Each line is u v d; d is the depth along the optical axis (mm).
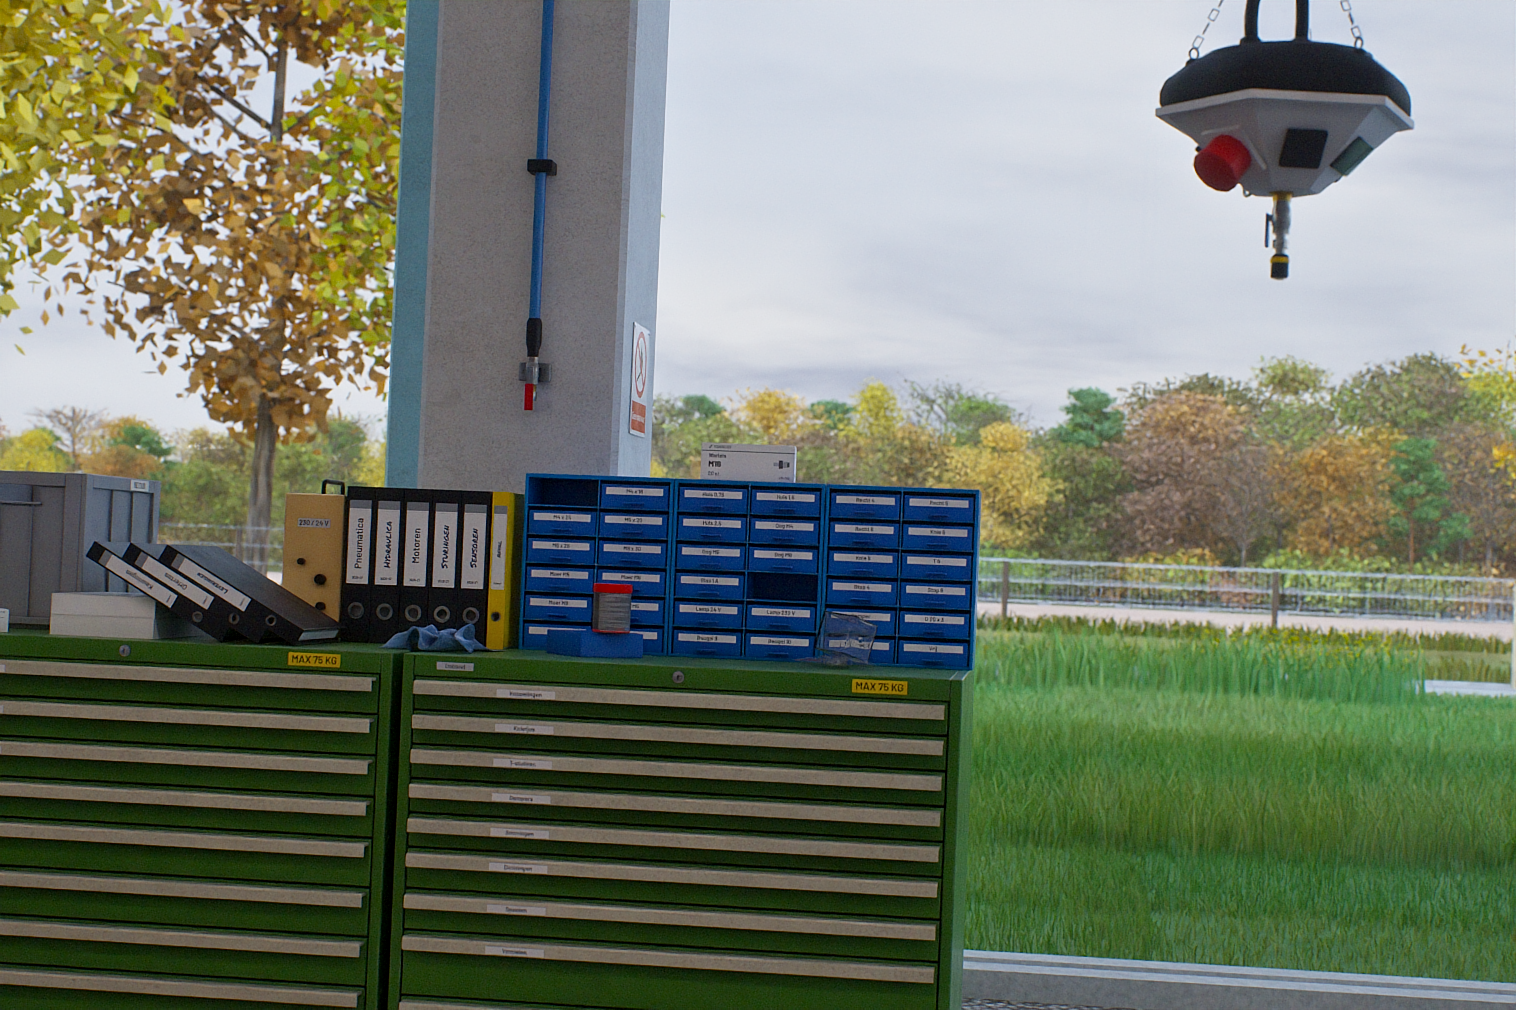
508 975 4366
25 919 4484
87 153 45848
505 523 4787
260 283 45114
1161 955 8296
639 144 5308
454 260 5241
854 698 4303
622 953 4309
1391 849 11658
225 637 4583
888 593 4725
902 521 4740
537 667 4375
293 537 4865
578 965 4351
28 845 4488
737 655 4759
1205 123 3155
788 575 4901
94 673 4449
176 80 42979
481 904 4344
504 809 4377
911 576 4721
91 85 26209
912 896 4279
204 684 4455
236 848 4405
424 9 7209
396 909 4394
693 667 4340
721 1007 4316
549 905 4329
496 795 4346
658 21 5492
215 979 4435
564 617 4805
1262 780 14186
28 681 4498
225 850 4440
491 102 5241
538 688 4344
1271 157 3123
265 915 4427
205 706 4466
